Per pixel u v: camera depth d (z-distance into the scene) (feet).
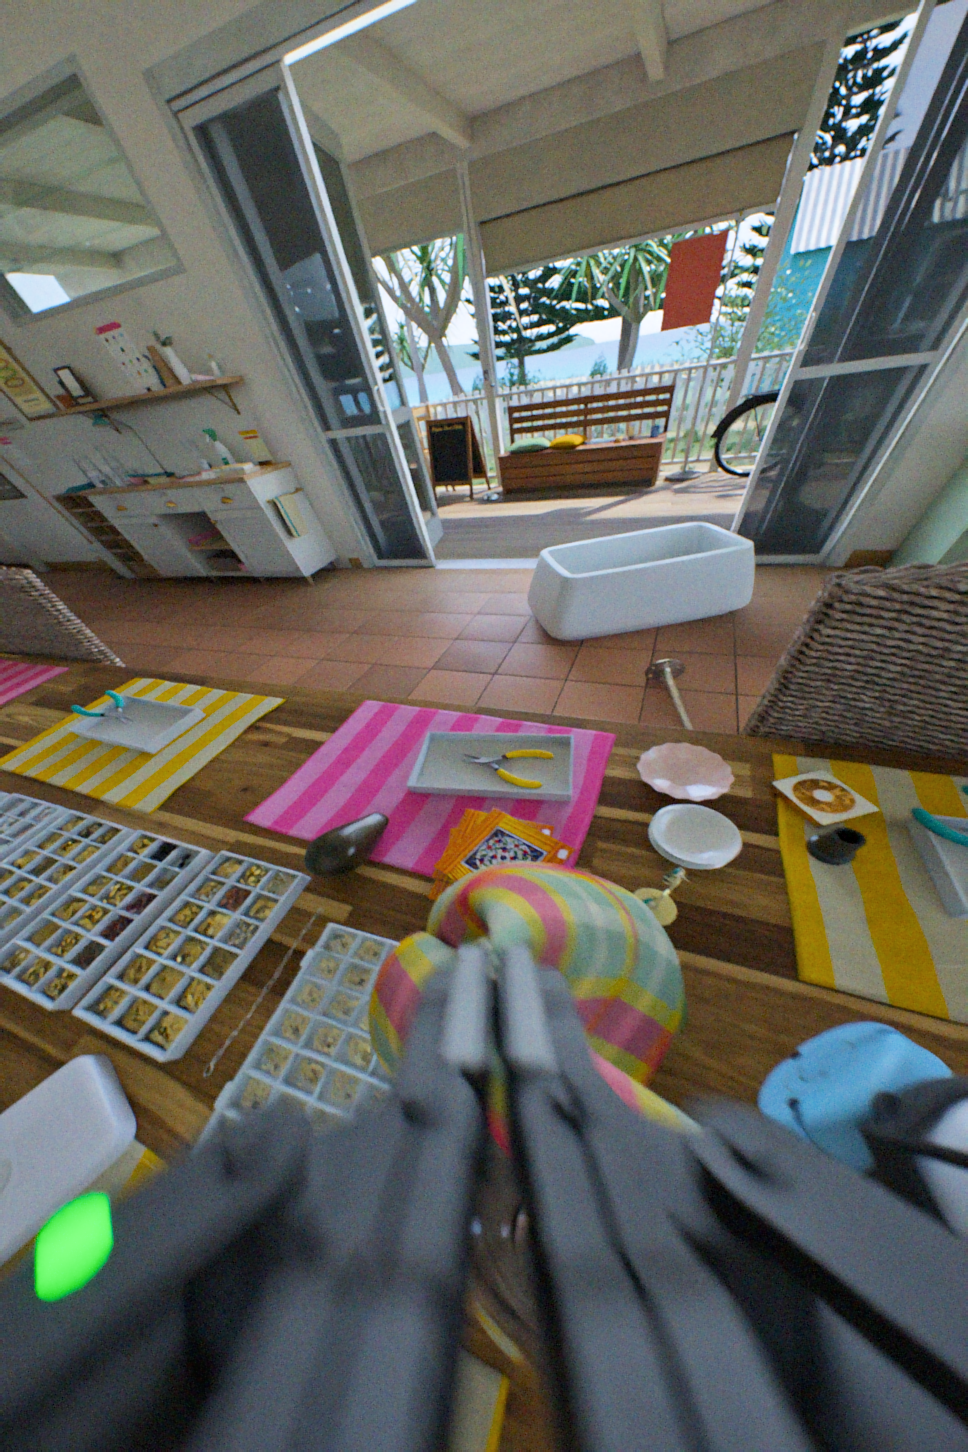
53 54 4.962
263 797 1.959
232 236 5.944
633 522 10.584
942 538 5.829
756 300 9.954
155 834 1.874
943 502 5.991
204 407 8.180
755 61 7.559
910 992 1.099
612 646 6.437
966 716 1.585
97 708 2.775
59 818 1.991
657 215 9.374
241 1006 1.293
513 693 5.871
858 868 1.358
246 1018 1.266
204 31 4.538
